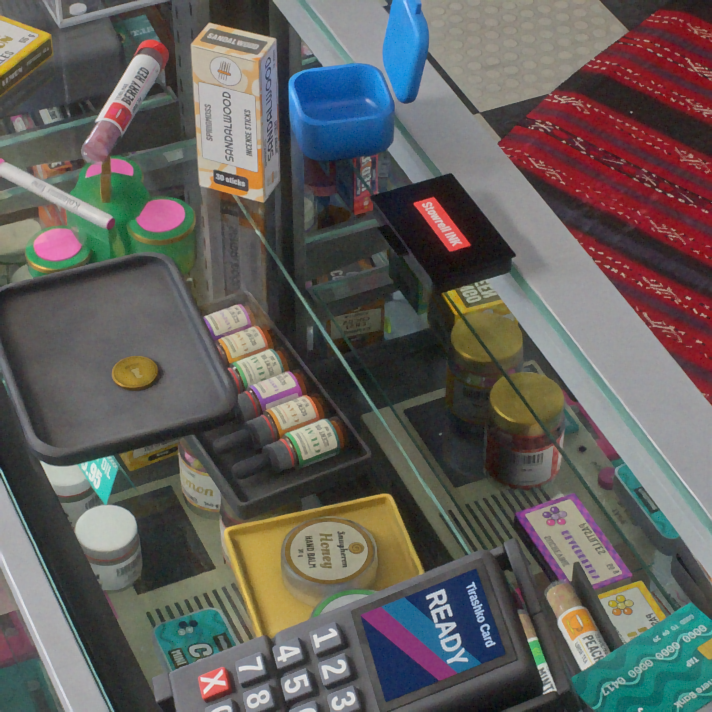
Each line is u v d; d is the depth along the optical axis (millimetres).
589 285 1243
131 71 1364
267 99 1251
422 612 951
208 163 1292
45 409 1157
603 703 1015
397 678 931
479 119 2921
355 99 1363
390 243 1246
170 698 982
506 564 985
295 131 1332
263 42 1234
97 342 1197
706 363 2536
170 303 1222
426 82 1391
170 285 1233
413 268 1245
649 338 1209
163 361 1186
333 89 1355
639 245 2697
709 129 2879
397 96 1311
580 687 1022
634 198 2768
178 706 963
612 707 1013
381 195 1278
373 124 1308
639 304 2613
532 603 952
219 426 1151
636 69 2983
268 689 947
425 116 1363
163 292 1229
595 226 2724
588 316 1223
